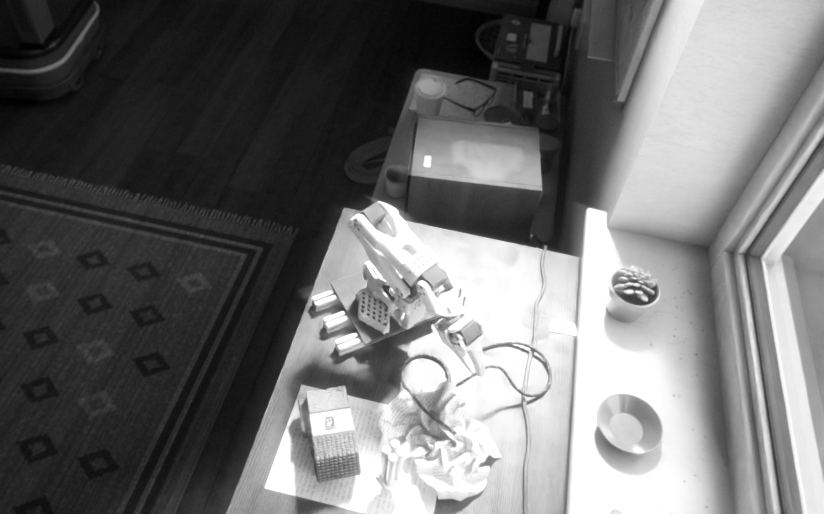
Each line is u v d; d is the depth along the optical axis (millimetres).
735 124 1049
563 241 1787
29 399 1960
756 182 1084
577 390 1036
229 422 1957
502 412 1070
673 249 1232
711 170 1119
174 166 2612
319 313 1169
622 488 940
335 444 961
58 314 2149
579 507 919
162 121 2775
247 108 2860
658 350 1090
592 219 1268
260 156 2678
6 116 2737
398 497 974
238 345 2116
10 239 2330
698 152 1100
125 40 3118
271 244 2385
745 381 1001
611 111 1471
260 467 990
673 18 1080
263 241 2392
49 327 2117
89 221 2403
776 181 1044
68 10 2760
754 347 1021
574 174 1845
